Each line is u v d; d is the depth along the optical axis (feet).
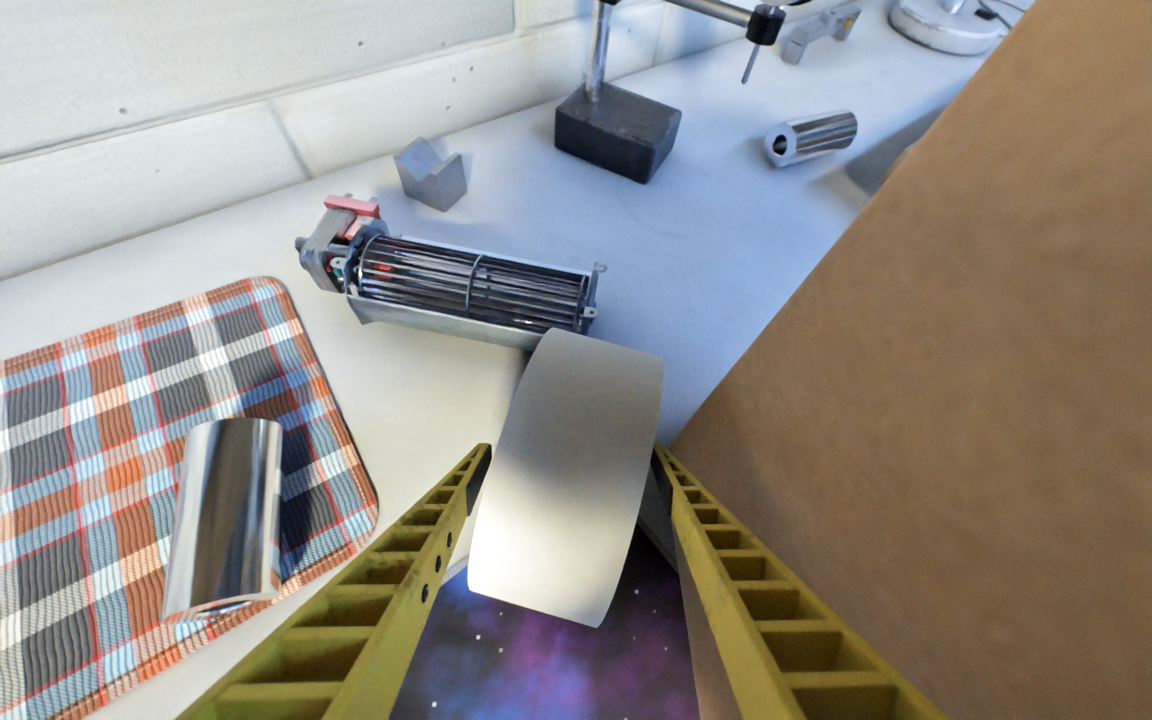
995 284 0.235
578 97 1.278
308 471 0.778
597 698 0.657
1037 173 0.214
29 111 0.797
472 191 1.213
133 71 0.843
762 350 0.473
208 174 1.038
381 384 0.887
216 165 1.035
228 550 0.597
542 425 0.469
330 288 0.879
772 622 0.250
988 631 0.238
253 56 0.937
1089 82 0.194
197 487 0.627
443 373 0.914
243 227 1.063
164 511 0.722
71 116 0.833
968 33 1.957
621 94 1.311
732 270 1.157
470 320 0.815
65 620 0.636
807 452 0.396
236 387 0.844
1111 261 0.188
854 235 0.336
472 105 1.343
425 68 1.179
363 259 0.806
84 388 0.814
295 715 0.200
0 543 0.676
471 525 0.766
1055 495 0.207
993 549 0.235
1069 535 0.202
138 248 0.999
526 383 0.492
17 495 0.712
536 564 0.463
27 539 0.683
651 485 0.836
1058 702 0.206
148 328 0.890
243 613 0.662
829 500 0.366
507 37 1.266
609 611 0.717
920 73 1.896
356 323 0.955
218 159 1.030
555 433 0.466
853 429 0.339
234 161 1.053
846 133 1.387
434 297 0.828
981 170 0.241
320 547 0.718
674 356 0.996
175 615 0.561
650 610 0.724
